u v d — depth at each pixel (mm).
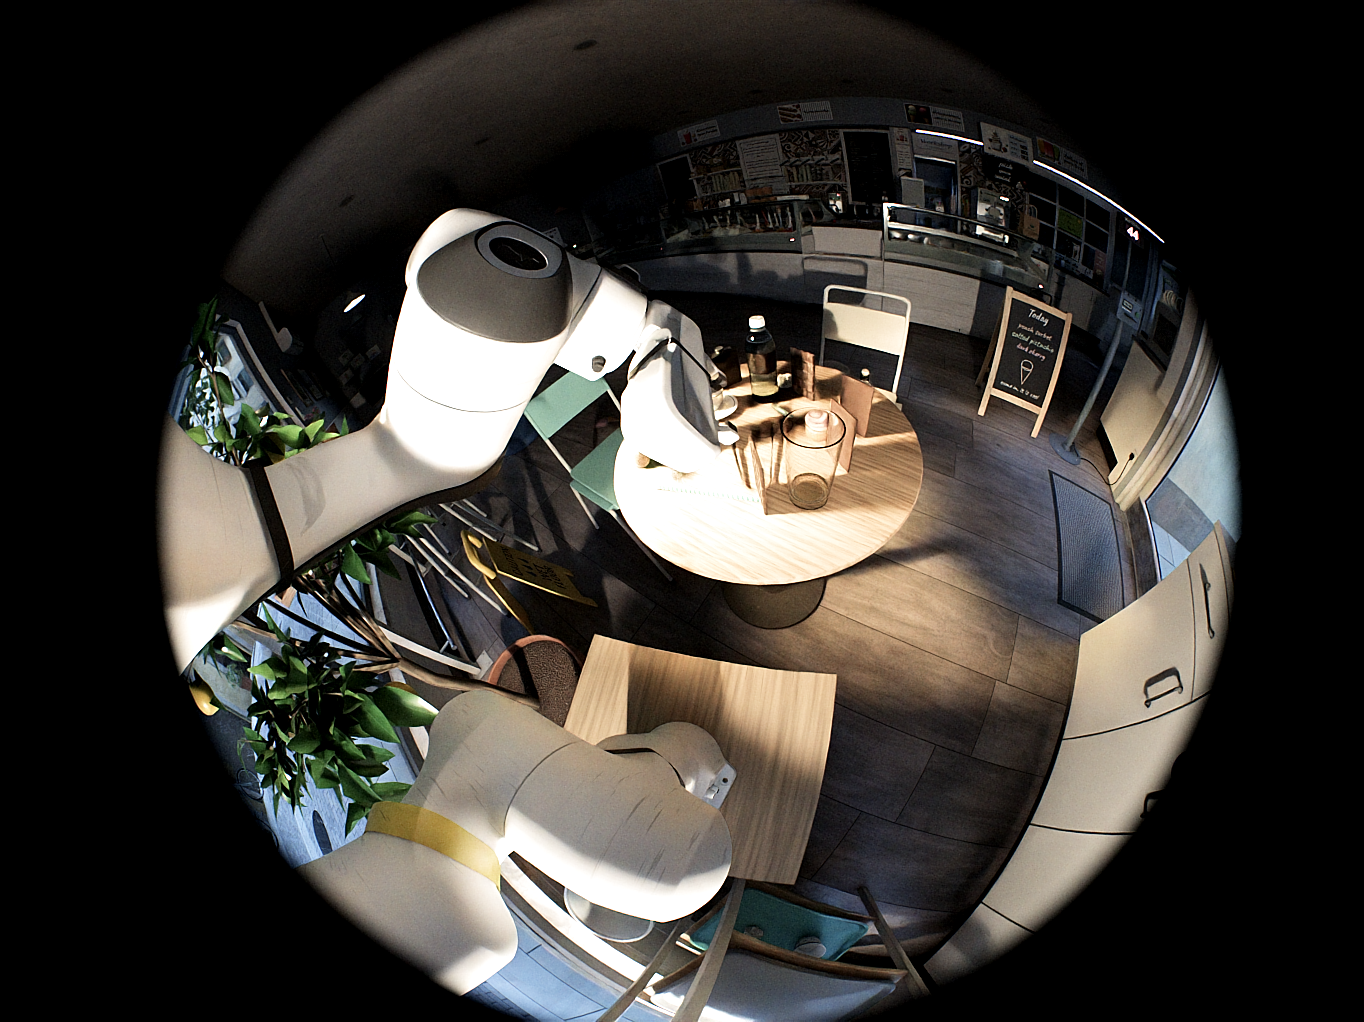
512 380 131
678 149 3521
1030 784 420
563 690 813
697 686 490
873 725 809
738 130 2825
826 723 406
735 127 2785
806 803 333
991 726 644
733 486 576
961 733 679
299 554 72
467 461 161
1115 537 743
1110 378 1372
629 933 257
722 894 528
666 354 245
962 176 1858
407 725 201
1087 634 551
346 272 2018
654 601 1280
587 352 208
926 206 5326
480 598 1477
